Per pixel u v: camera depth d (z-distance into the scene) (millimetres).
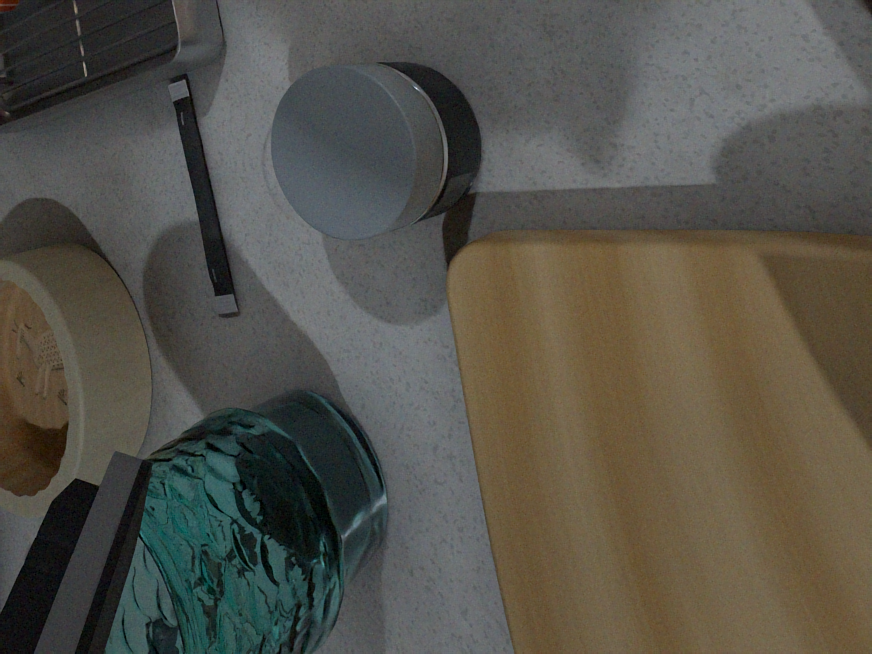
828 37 225
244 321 361
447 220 297
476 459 263
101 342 385
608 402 236
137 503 125
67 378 374
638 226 254
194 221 385
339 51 332
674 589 227
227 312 363
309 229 339
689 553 224
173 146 397
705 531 222
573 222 267
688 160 245
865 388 202
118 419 382
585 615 241
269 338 351
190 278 385
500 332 258
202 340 378
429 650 298
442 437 295
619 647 236
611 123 260
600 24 264
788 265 209
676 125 248
